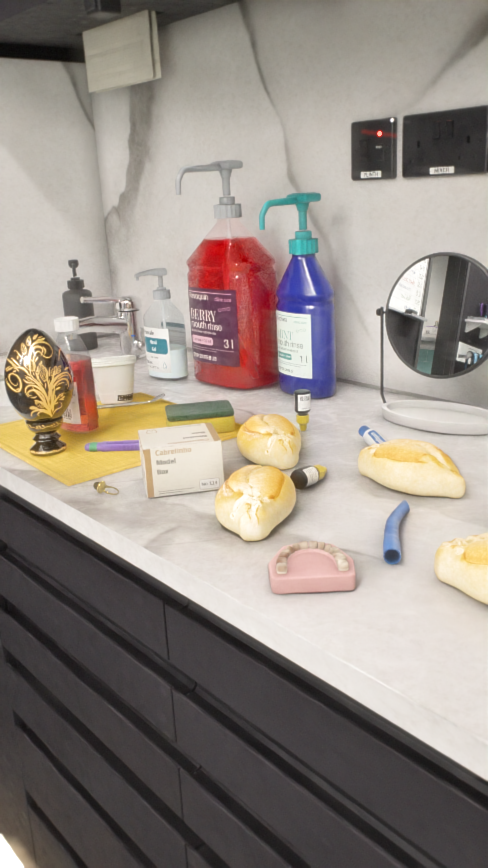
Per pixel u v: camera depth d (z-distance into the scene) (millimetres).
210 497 900
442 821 571
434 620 630
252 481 814
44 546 1039
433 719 525
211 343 1357
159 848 974
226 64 1418
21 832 1436
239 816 835
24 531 1082
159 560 765
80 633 1013
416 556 736
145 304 1807
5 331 1759
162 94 1579
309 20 1250
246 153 1431
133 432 1144
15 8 1248
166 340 1422
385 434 1084
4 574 1188
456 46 1067
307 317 1235
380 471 885
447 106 1098
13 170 1700
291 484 837
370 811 685
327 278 1246
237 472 839
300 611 653
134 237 1777
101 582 928
